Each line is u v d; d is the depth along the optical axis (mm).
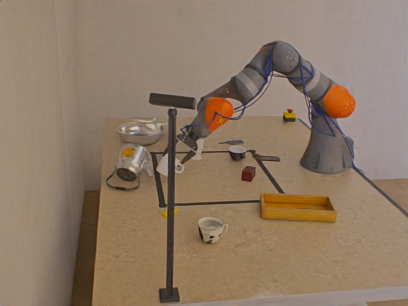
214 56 3599
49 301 1832
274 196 2105
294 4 3561
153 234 1844
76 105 3282
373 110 4020
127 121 3110
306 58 3738
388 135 4139
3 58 1195
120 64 3494
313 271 1666
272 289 1563
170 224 1403
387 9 3708
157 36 3467
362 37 3757
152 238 1817
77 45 3389
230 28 3541
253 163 2547
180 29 3478
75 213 2989
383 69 3894
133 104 3624
